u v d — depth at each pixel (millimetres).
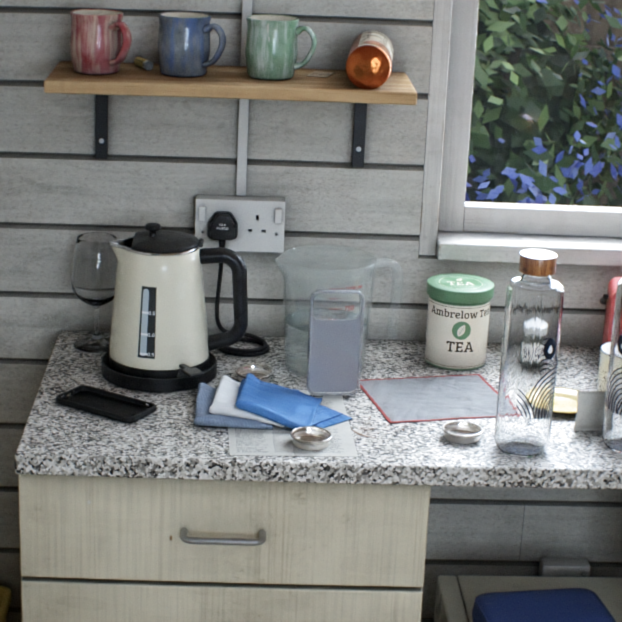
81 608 2269
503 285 2697
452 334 2561
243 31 2542
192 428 2294
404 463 2204
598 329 2727
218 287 2632
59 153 2604
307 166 2625
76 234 2646
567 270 2693
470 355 2574
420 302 2702
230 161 2621
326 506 2232
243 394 2341
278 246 2626
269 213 2609
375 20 2559
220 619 2281
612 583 2750
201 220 2602
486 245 2644
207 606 2274
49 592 2259
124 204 2633
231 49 2561
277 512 2232
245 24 2539
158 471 2186
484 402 2442
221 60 2565
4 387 2724
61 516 2224
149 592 2264
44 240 2647
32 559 2243
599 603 2519
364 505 2233
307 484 2221
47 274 2665
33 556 2241
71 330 2697
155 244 2402
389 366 2586
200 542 2202
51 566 2247
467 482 2206
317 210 2647
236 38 2555
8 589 2802
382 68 2378
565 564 2831
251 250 2627
